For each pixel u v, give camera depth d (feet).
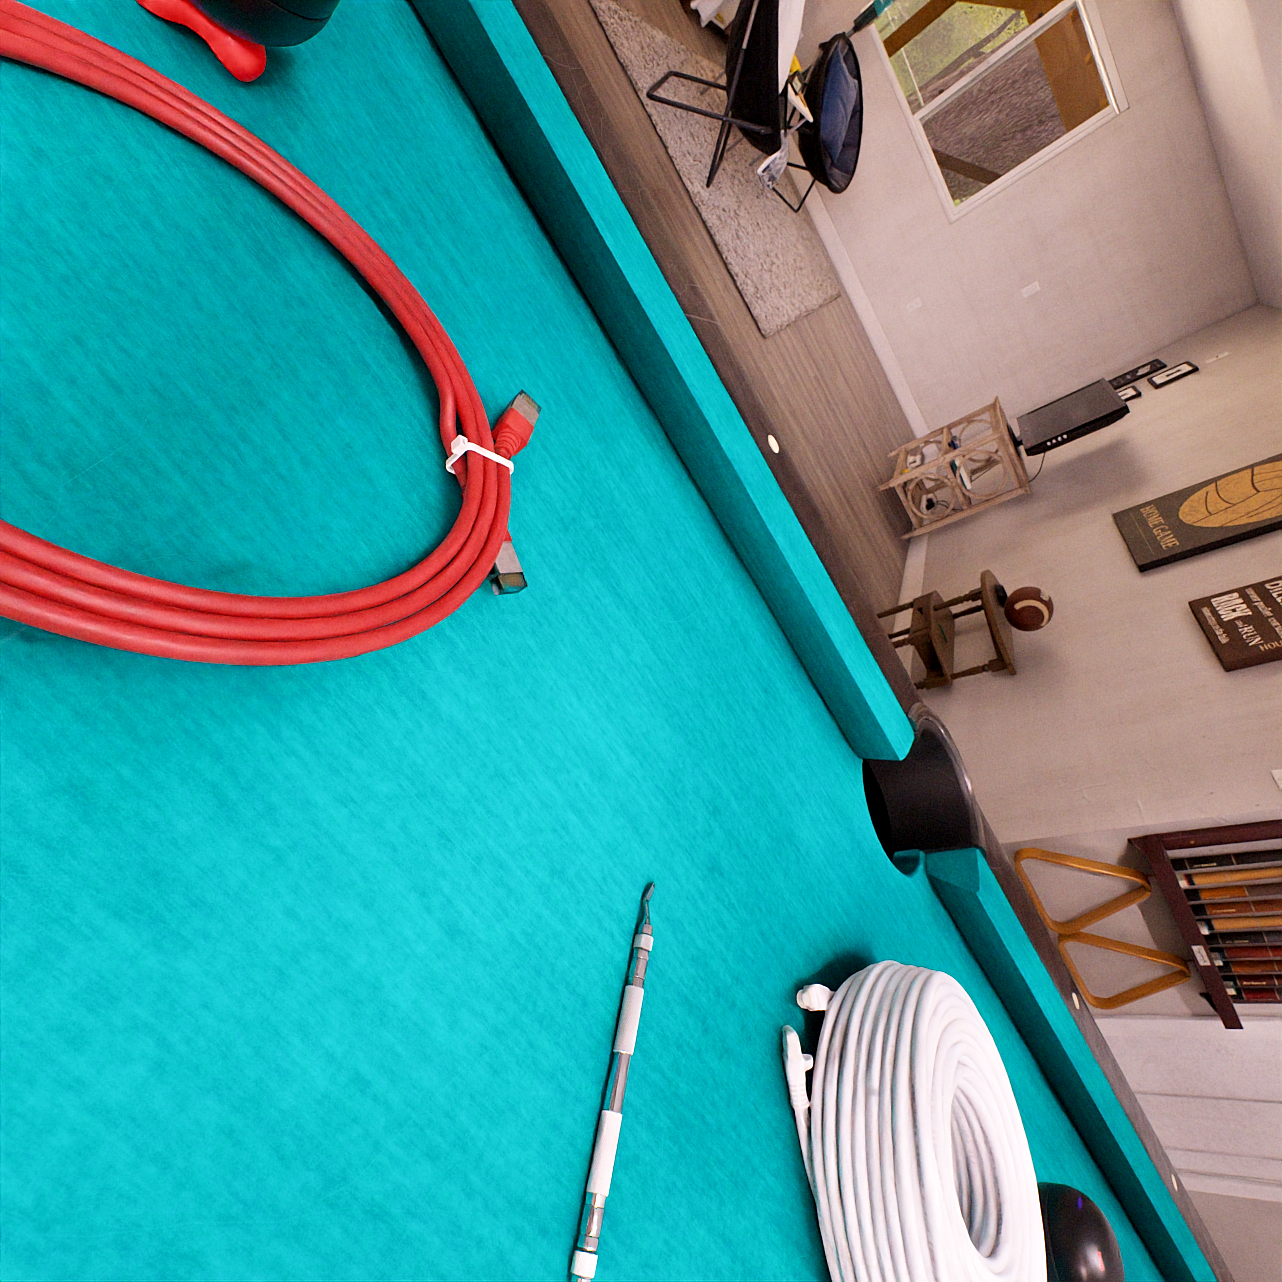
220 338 0.670
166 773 0.519
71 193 0.602
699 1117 0.840
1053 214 15.392
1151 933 6.100
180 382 0.625
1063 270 15.842
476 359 0.973
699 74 12.432
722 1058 0.908
